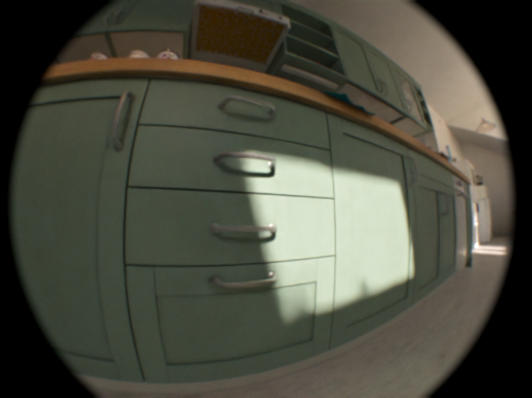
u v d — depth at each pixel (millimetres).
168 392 325
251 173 404
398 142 648
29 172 225
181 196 348
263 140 423
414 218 633
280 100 454
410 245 606
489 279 727
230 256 369
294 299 416
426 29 1075
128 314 282
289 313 408
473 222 1811
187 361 312
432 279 698
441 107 2343
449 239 826
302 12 979
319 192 462
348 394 333
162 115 347
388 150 620
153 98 341
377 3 1011
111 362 244
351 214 505
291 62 900
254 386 404
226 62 990
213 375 319
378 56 1260
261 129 424
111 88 306
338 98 502
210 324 344
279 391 382
